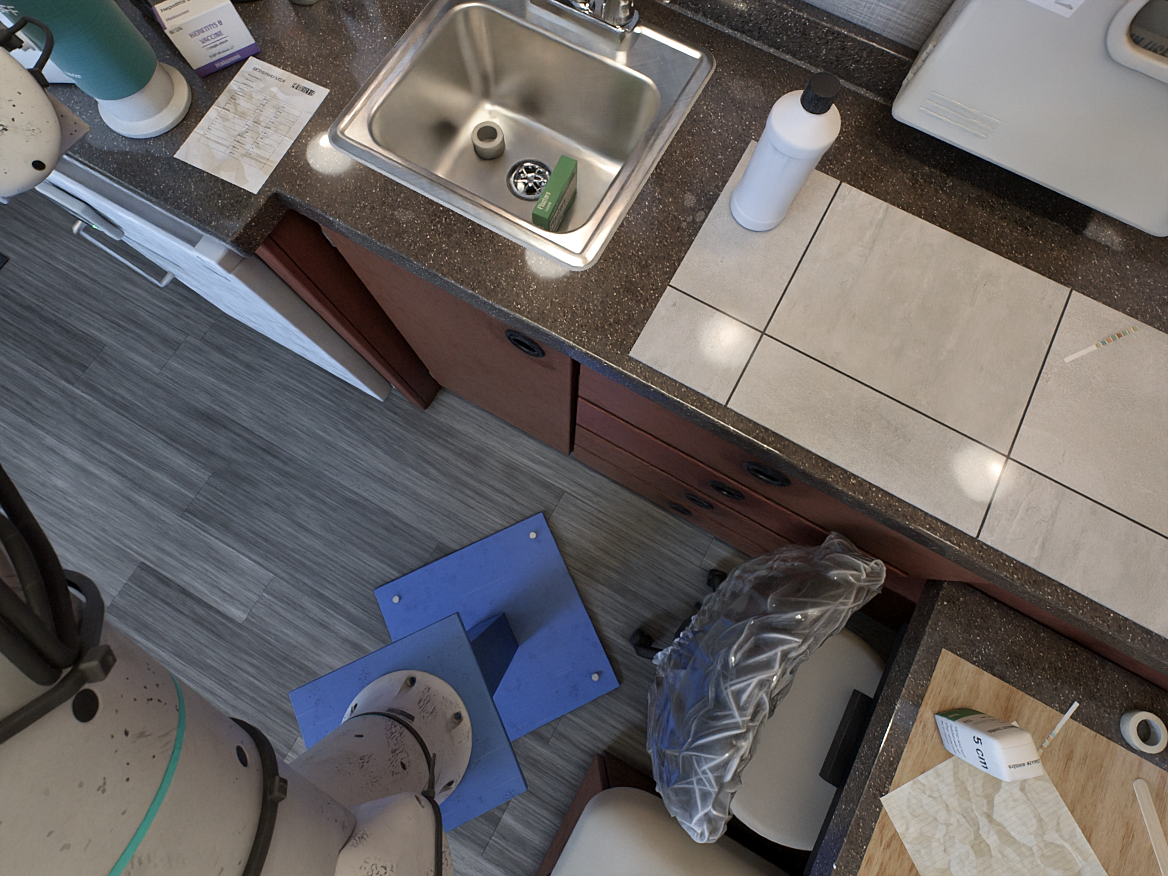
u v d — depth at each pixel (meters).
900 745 0.688
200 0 0.641
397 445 1.516
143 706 0.147
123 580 1.425
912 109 0.595
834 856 0.664
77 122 0.436
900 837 0.663
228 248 0.682
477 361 0.966
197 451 1.506
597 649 1.388
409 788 0.446
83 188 0.785
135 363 1.562
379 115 0.696
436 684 0.624
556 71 0.758
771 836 0.852
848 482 0.586
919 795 0.674
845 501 0.608
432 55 0.728
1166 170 0.525
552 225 0.774
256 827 0.177
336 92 0.693
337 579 1.432
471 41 0.770
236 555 1.443
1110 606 0.556
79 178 0.807
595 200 0.828
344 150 0.671
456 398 1.549
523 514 1.476
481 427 1.530
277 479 1.490
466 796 0.609
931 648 0.714
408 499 1.482
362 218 0.652
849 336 0.621
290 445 1.512
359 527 1.463
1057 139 0.549
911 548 0.666
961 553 0.571
